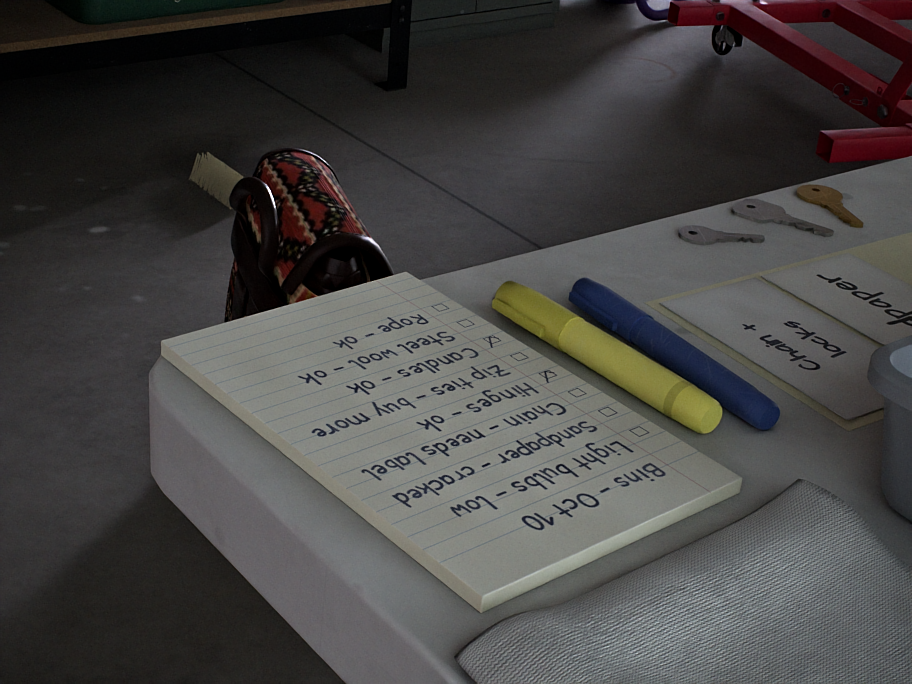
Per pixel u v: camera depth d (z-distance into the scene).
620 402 0.628
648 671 0.468
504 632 0.476
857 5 3.539
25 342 2.137
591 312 0.681
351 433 0.578
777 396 0.642
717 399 0.628
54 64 2.701
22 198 2.562
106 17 2.770
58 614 1.631
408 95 3.157
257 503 0.553
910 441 0.547
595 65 3.427
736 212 0.809
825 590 0.514
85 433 1.945
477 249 2.522
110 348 2.140
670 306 0.706
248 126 2.933
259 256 1.609
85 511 1.798
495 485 0.554
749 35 3.392
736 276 0.743
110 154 2.758
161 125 2.903
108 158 2.741
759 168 2.943
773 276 0.743
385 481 0.551
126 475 1.869
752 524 0.539
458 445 0.576
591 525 0.537
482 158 2.880
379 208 2.638
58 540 1.745
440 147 2.913
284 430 0.576
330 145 2.879
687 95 3.293
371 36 3.404
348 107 3.067
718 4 3.453
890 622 0.503
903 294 0.736
